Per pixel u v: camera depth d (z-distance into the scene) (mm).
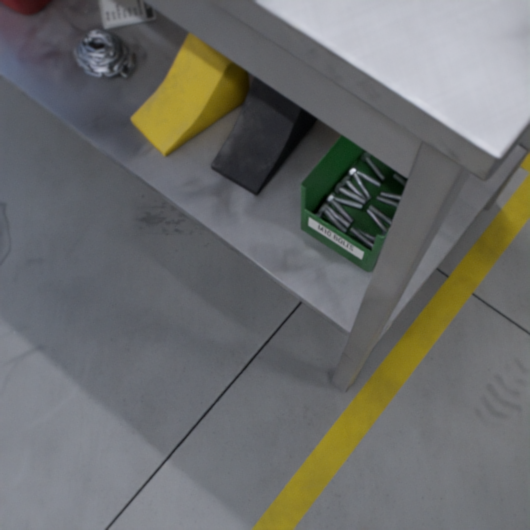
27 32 978
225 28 393
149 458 968
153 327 1037
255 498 953
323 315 848
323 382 1016
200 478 961
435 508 957
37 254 1073
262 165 883
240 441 981
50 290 1053
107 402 994
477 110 298
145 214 1104
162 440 977
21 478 952
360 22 314
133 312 1045
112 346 1024
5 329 1028
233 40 398
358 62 306
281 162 902
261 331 1041
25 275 1060
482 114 298
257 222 882
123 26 987
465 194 907
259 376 1016
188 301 1054
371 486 965
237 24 381
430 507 957
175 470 963
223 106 914
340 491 961
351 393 1011
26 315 1037
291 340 1037
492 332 1053
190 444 977
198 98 882
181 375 1012
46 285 1055
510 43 312
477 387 1021
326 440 985
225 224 879
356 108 369
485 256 1098
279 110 859
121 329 1034
